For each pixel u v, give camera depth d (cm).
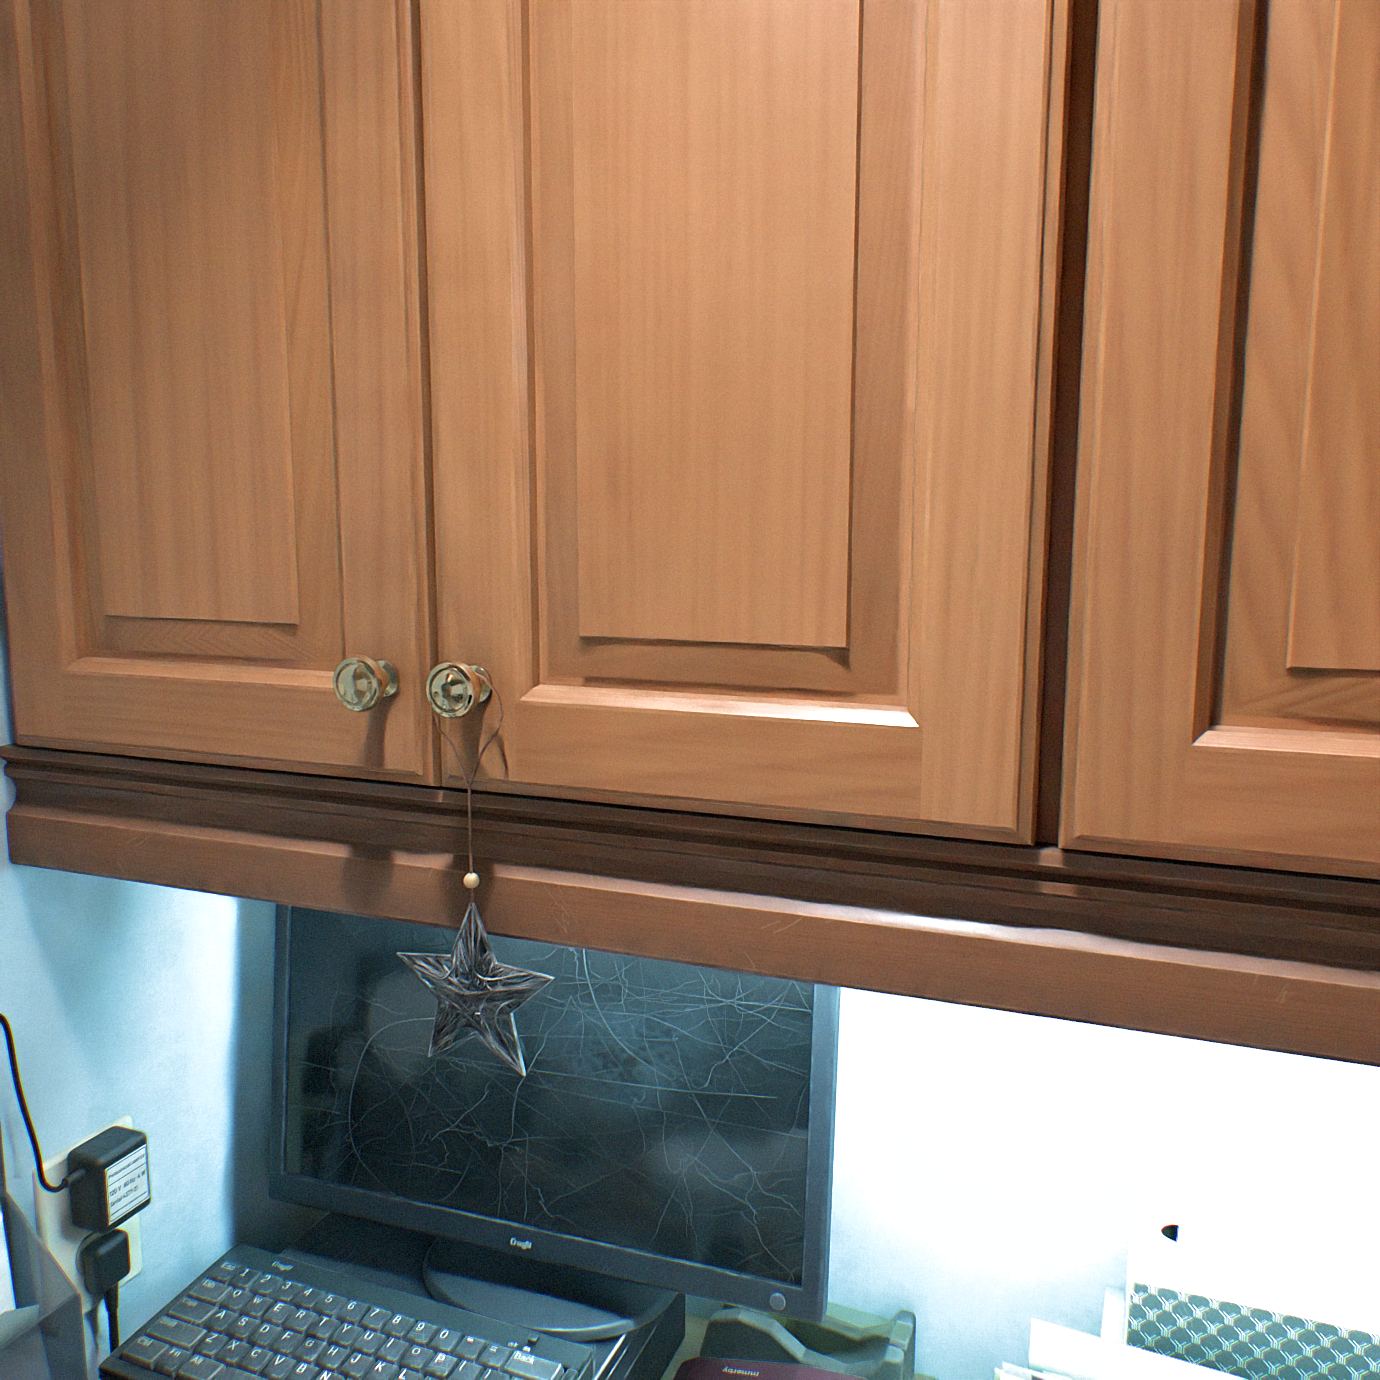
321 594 62.4
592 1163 81.9
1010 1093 85.3
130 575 66.2
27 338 66.5
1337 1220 77.4
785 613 52.6
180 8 60.0
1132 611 47.2
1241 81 43.7
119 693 67.5
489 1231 84.4
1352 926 46.8
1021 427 47.8
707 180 51.3
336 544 61.9
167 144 61.4
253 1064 96.0
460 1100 85.2
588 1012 81.7
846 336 50.0
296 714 63.1
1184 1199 79.7
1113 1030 82.0
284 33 58.5
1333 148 42.8
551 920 60.2
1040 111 46.0
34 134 64.8
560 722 57.4
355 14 56.3
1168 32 44.1
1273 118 44.0
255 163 59.6
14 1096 75.5
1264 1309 68.8
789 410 51.3
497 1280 85.7
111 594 66.9
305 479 61.6
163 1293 88.2
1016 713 49.4
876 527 51.2
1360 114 42.3
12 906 74.6
